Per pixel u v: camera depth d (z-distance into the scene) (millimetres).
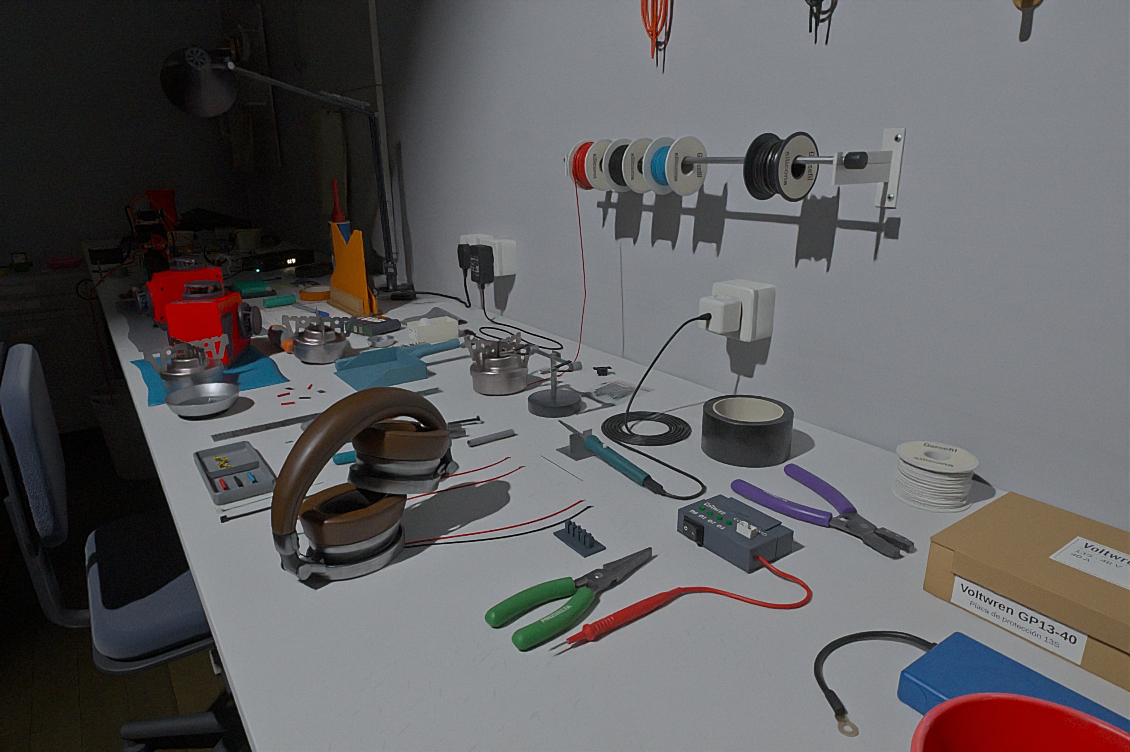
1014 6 627
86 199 2981
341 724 430
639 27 1012
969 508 673
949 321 726
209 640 994
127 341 1337
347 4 1834
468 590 560
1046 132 625
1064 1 596
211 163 3212
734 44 882
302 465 536
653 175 894
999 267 677
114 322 1494
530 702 445
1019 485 699
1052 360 654
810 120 815
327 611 537
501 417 923
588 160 982
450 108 1524
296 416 939
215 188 3246
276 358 1209
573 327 1292
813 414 887
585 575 558
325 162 2061
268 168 2909
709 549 607
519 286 1423
